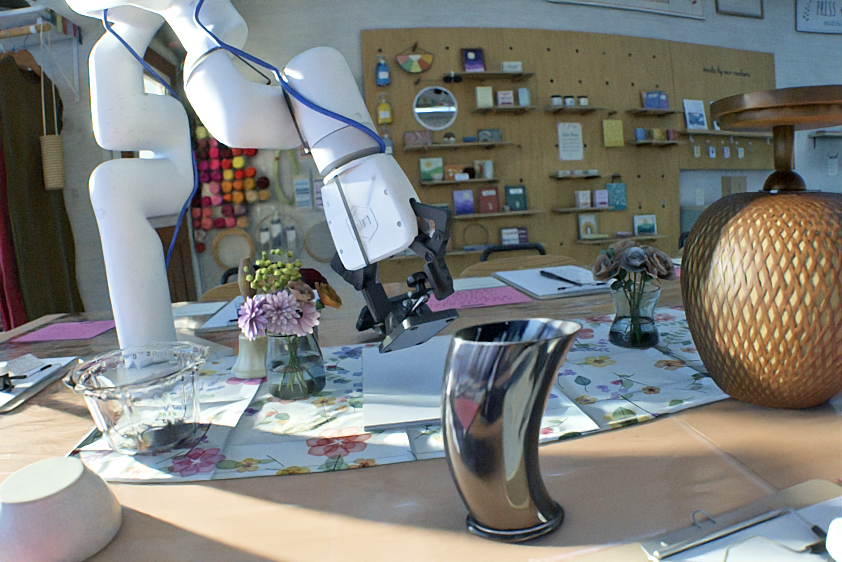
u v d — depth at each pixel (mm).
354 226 493
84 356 741
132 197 628
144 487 360
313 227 3231
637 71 3215
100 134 613
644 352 588
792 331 329
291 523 317
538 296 953
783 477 288
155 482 368
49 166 1569
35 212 1607
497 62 3108
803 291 317
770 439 340
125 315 652
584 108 3070
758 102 343
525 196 3264
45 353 779
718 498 284
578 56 3154
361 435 446
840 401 376
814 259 312
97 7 505
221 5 521
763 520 244
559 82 3174
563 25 3156
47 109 1674
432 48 3048
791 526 235
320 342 767
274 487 364
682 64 3240
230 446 433
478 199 3261
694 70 3258
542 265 1377
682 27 3242
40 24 1490
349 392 553
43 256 1652
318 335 786
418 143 3111
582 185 3322
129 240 636
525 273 1209
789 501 259
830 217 316
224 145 2987
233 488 363
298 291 527
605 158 3306
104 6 500
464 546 283
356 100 486
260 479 377
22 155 1515
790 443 327
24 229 1530
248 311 517
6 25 1531
